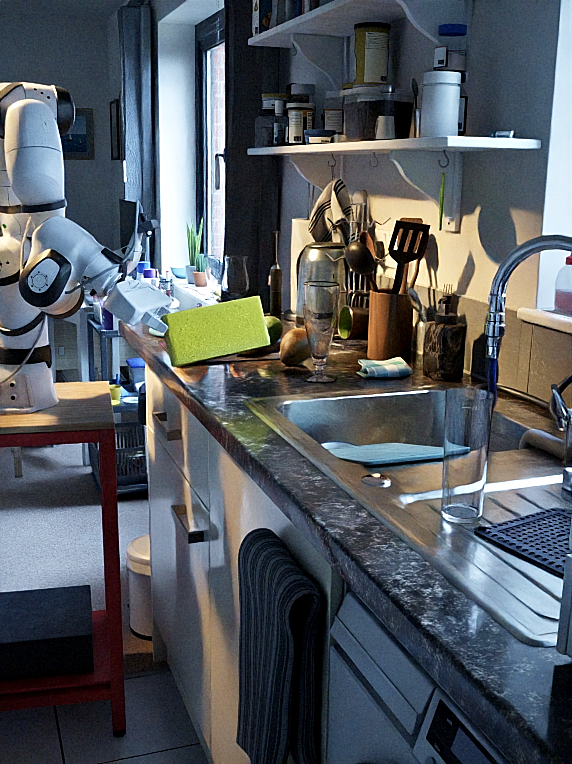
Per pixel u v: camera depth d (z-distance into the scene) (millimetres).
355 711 1025
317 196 2610
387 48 2040
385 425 1671
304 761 1155
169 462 1985
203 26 4431
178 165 4742
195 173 4783
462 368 1795
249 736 1294
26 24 5890
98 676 2054
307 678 1118
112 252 1661
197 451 1713
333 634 1069
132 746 2036
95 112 6179
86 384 2193
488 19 1704
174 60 4603
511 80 1648
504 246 1710
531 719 676
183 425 1818
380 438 1672
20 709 2166
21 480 3762
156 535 2209
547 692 712
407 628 840
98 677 2050
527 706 692
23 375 1926
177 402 1859
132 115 4664
